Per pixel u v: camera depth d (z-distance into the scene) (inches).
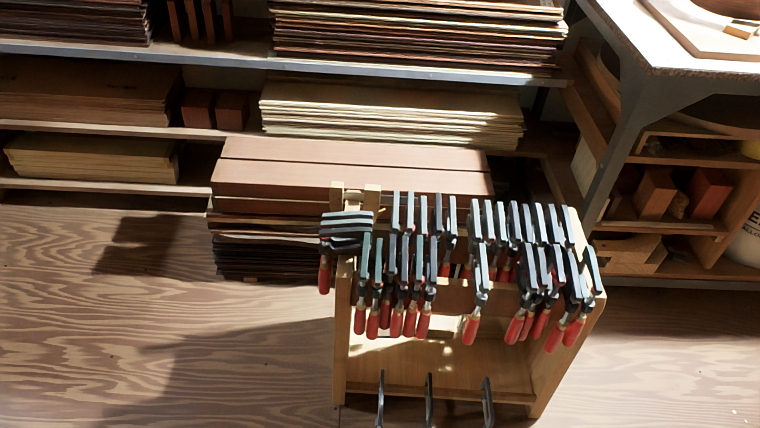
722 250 60.78
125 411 50.68
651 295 67.15
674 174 62.35
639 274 61.86
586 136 55.91
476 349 55.77
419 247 39.22
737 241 62.80
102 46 55.71
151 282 62.30
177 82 65.75
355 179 56.45
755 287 63.64
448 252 43.93
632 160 50.49
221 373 54.41
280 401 52.68
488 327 55.48
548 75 58.66
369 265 62.23
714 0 48.25
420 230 42.70
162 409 51.11
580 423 53.53
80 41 55.63
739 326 64.56
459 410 53.51
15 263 62.75
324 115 61.37
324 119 61.76
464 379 53.04
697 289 68.56
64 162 67.00
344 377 49.38
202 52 56.51
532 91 71.99
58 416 49.81
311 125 62.40
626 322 63.60
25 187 67.48
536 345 52.55
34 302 58.94
